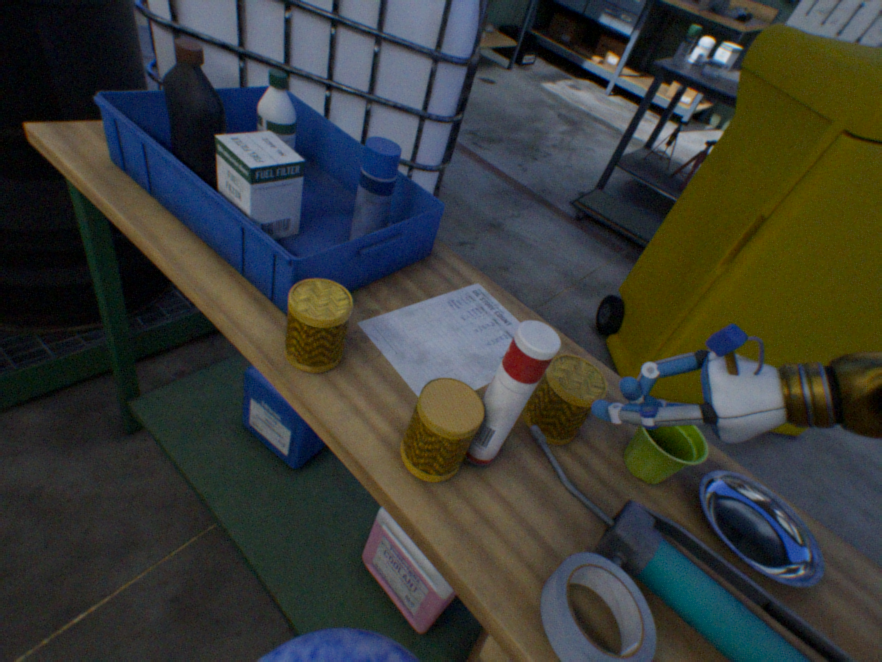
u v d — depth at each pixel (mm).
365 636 592
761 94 1913
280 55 2015
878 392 465
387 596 1308
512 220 3252
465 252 2838
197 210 873
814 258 1785
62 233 1430
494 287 1050
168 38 2022
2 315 1549
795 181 1673
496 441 685
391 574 1251
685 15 5194
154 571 1375
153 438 1468
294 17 1935
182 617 1322
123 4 1306
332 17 1892
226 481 1407
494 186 3533
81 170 960
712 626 613
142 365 1786
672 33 5882
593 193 3623
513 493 708
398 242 911
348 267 860
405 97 2074
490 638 1116
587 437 819
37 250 1428
